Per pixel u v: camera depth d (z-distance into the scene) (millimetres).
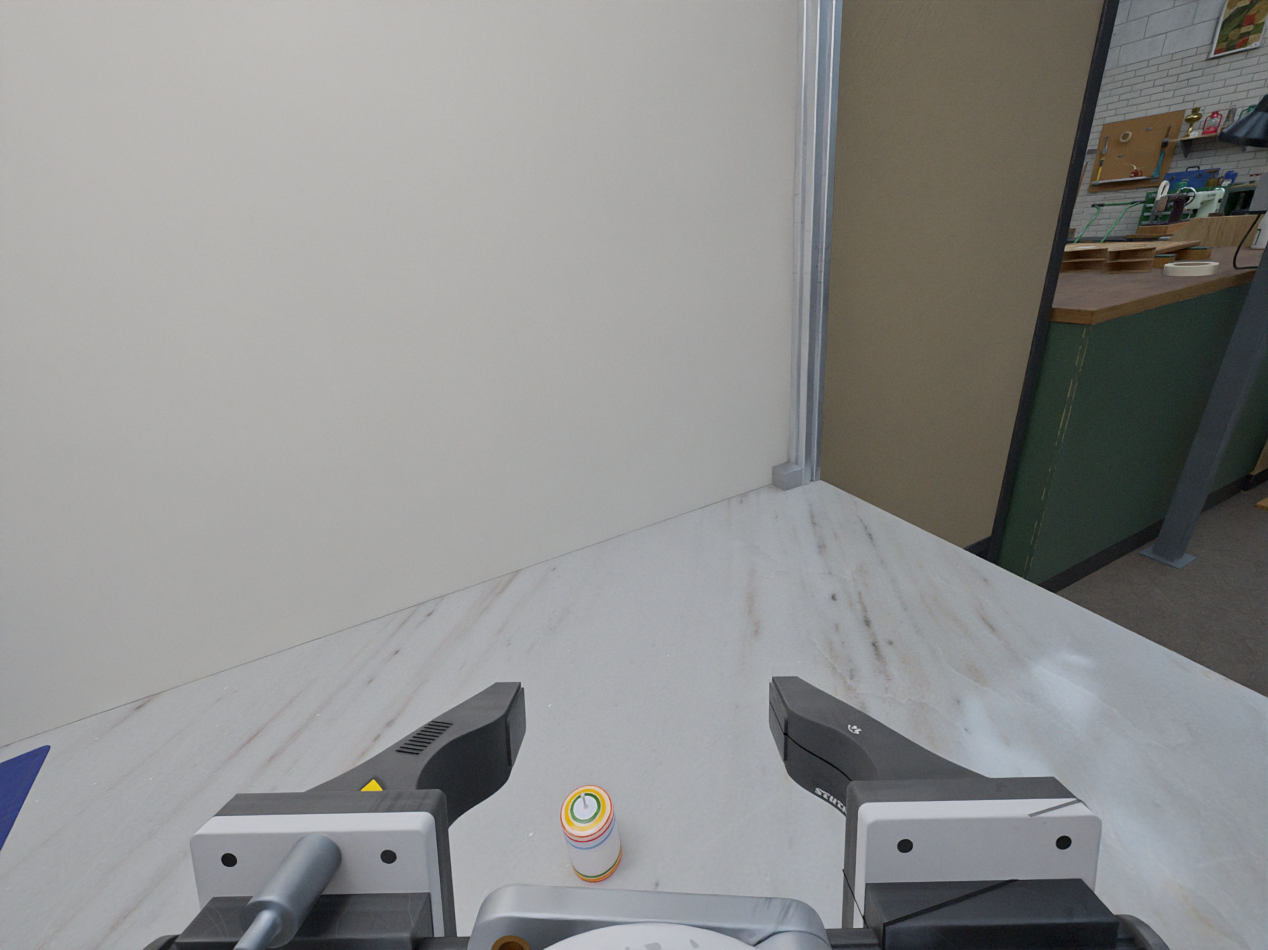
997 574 671
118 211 474
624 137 643
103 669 591
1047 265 1199
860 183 909
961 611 618
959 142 970
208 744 549
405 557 701
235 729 564
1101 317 1223
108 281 487
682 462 851
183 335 524
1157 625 1509
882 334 1054
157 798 498
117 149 461
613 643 626
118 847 458
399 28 517
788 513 857
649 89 637
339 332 581
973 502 1408
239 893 97
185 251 503
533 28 565
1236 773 424
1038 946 90
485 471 710
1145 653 539
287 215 528
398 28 517
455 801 140
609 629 649
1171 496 1768
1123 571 1730
